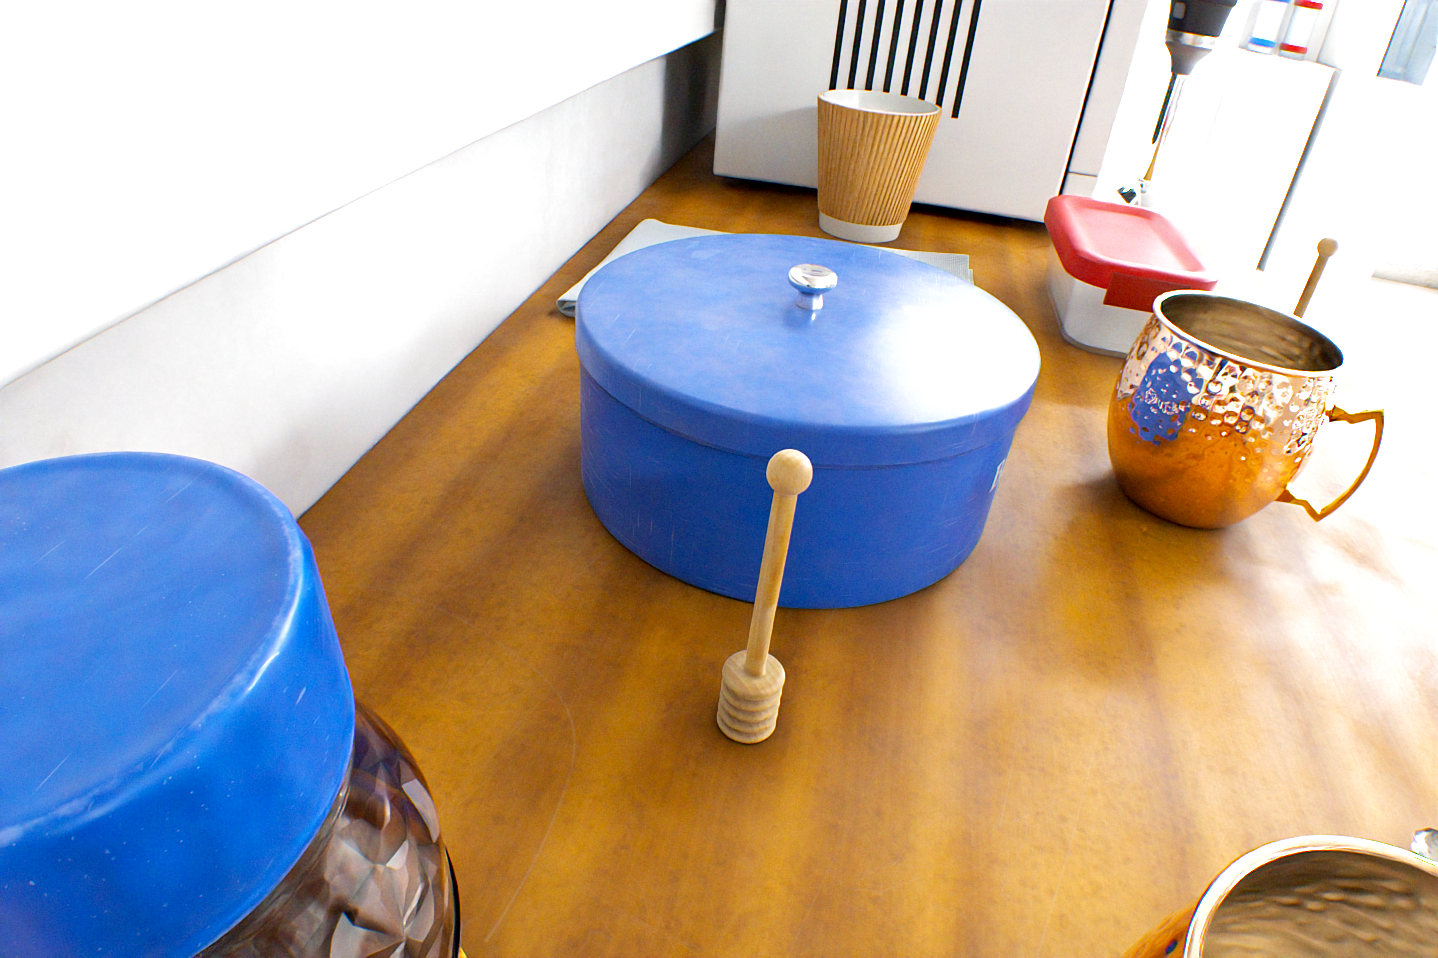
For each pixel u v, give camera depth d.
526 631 0.310
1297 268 3.585
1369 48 3.060
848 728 0.282
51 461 0.103
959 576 0.353
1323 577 0.367
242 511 0.098
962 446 0.297
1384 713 0.298
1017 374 0.322
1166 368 0.360
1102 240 0.559
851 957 0.217
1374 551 0.386
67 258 0.173
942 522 0.322
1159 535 0.386
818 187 0.716
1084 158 0.720
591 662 0.300
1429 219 3.580
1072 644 0.322
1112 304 0.518
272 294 0.315
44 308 0.170
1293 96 3.230
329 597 0.316
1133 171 1.043
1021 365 0.329
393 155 0.292
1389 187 3.309
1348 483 0.438
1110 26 0.660
